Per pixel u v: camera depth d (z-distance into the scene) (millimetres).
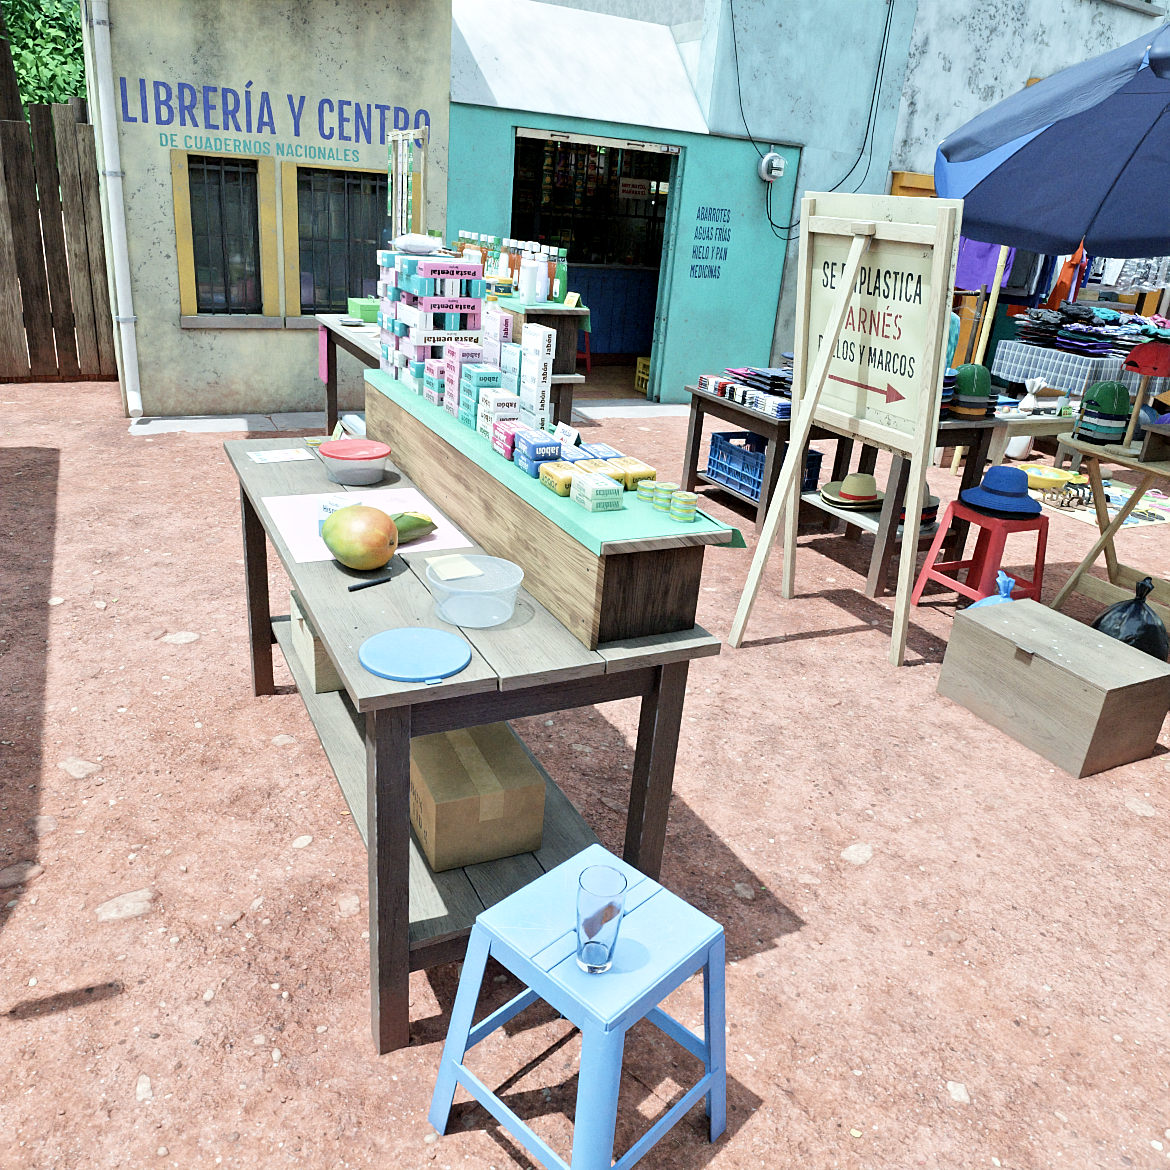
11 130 5804
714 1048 1458
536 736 2677
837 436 4508
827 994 1862
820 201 3113
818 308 3250
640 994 1257
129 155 5160
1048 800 2569
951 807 2508
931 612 3782
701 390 4792
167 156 5245
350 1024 1706
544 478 1668
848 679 3170
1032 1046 1774
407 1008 1630
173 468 4789
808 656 3310
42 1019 1652
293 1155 1459
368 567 1714
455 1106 1561
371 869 1518
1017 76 7801
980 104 7736
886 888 2180
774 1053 1719
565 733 2704
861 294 3046
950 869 2258
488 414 1945
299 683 2374
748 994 1848
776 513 3172
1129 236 3706
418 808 1815
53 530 3865
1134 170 3477
